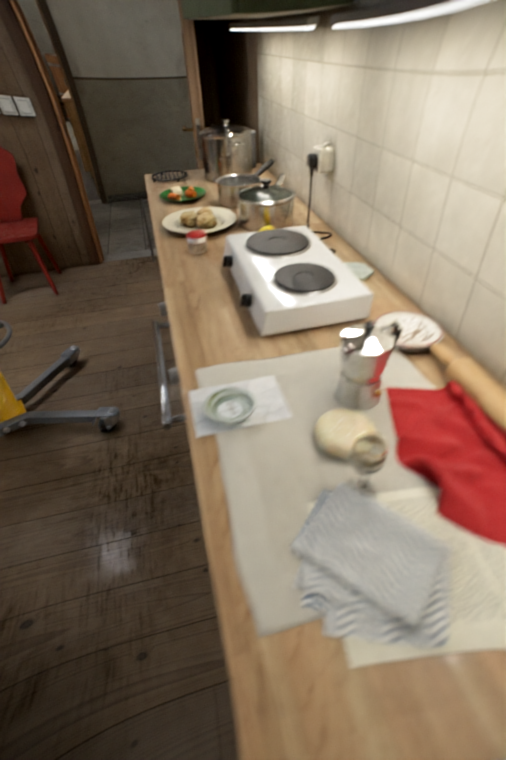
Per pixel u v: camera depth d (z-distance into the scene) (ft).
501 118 2.308
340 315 3.120
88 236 10.766
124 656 4.132
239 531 1.900
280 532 1.892
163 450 6.163
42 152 9.426
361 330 2.313
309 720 1.384
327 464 2.177
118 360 7.913
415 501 1.992
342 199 4.330
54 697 3.952
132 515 5.346
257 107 6.788
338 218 4.509
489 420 2.273
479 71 2.426
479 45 2.430
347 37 3.705
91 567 4.834
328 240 4.480
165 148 14.871
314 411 2.482
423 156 2.949
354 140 3.857
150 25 12.888
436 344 2.751
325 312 3.067
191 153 15.185
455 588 1.679
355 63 3.624
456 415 2.400
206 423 2.429
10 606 4.544
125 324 8.896
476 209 2.556
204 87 9.381
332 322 3.143
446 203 2.807
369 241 3.937
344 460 2.194
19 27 8.359
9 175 9.266
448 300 2.977
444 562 1.724
